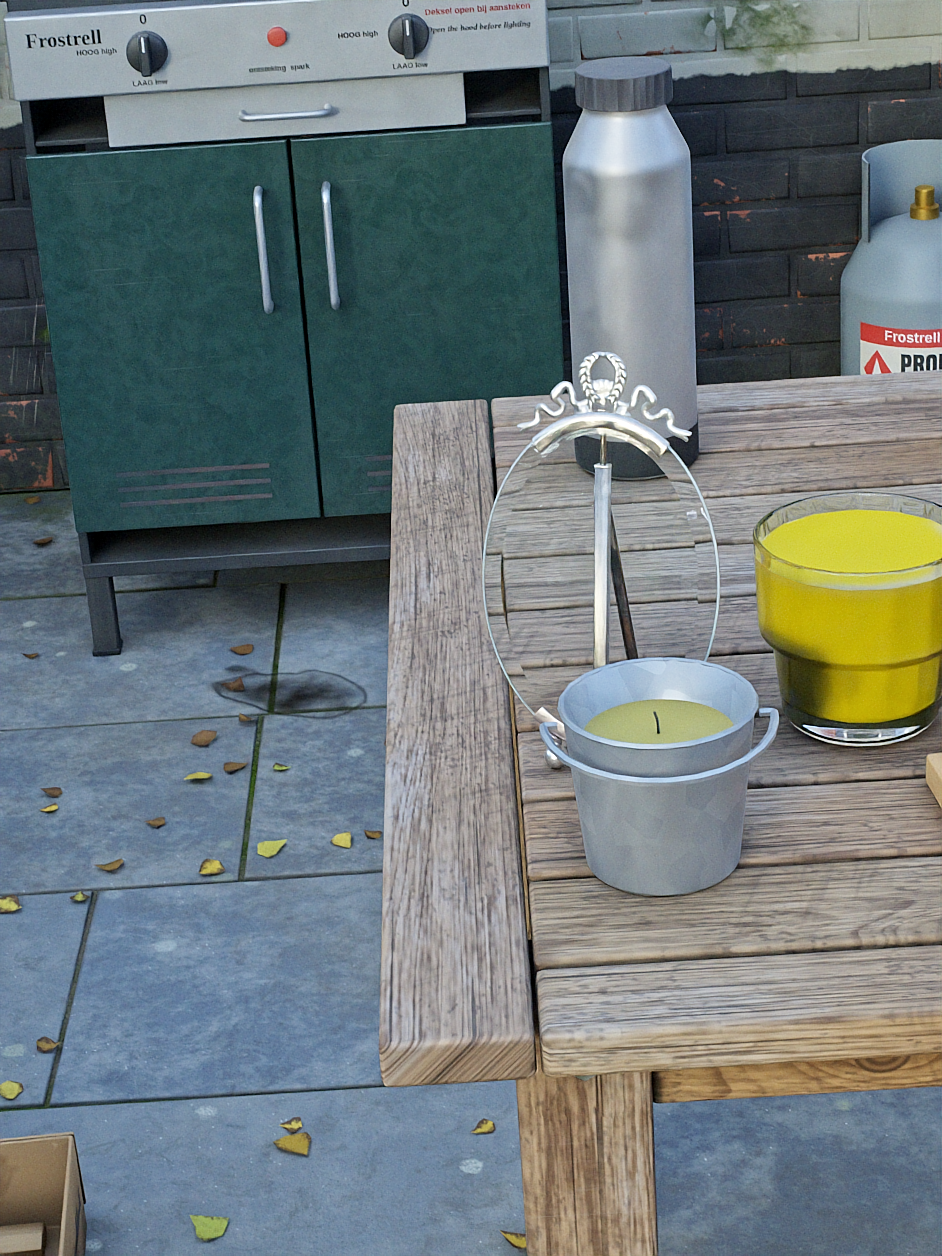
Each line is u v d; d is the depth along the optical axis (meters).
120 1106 2.405
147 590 3.512
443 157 3.040
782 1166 2.257
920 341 3.497
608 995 1.173
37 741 3.108
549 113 3.034
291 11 2.941
